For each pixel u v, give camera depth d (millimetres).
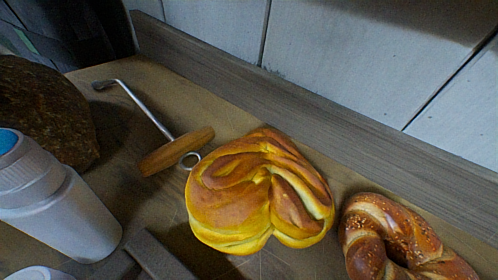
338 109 232
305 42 231
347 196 234
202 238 155
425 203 232
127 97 296
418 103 203
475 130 191
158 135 254
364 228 178
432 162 204
